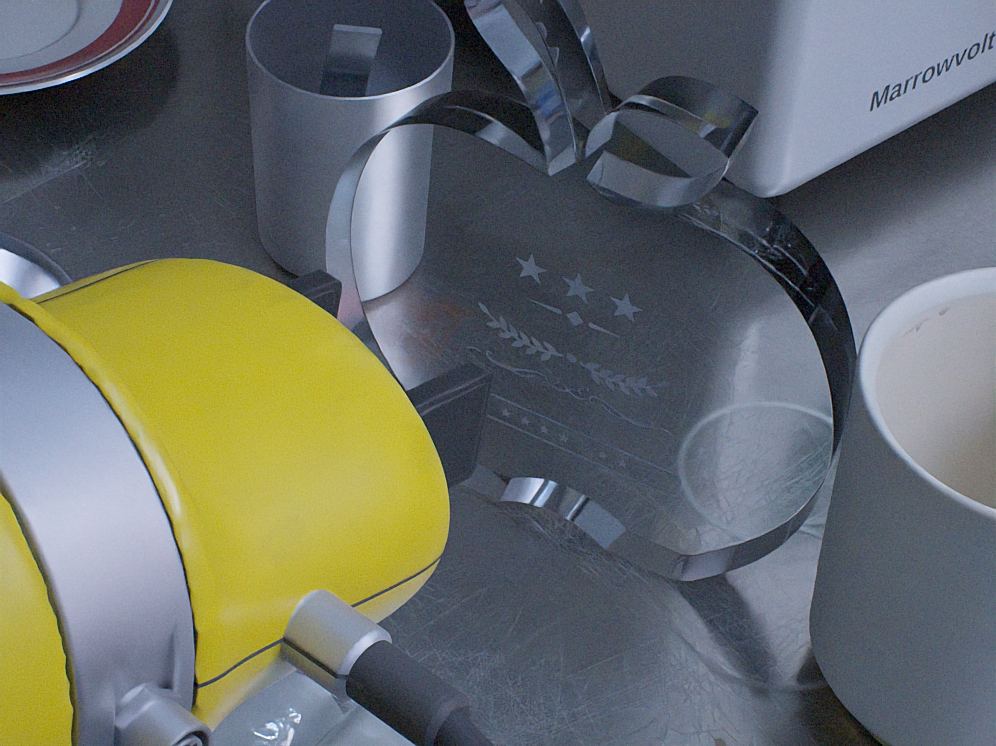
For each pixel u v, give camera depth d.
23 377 0.296
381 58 0.672
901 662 0.523
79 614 0.288
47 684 0.285
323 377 0.335
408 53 0.667
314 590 0.322
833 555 0.536
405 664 0.314
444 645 0.574
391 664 0.313
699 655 0.576
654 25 0.673
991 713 0.521
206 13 0.756
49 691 0.285
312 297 0.381
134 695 0.299
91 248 0.672
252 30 0.640
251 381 0.328
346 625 0.317
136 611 0.294
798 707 0.566
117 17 0.733
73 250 0.671
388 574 0.334
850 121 0.673
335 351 0.340
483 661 0.571
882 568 0.514
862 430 0.506
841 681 0.546
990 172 0.719
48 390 0.296
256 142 0.648
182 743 0.296
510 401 0.583
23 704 0.282
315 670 0.317
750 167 0.667
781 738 0.559
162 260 0.358
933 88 0.693
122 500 0.295
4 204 0.684
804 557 0.601
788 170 0.667
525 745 0.554
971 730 0.526
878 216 0.701
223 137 0.711
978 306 0.540
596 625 0.581
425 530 0.338
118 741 0.297
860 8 0.643
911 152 0.724
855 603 0.528
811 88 0.649
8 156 0.700
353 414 0.334
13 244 0.628
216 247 0.675
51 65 0.713
